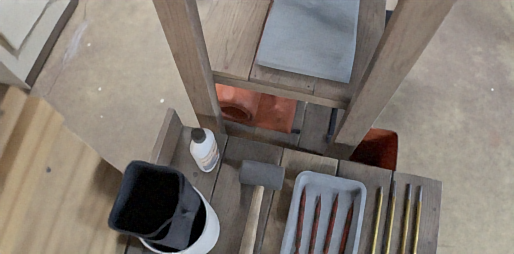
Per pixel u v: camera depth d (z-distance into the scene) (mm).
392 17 523
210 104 916
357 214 817
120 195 503
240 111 1198
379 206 836
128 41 2013
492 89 1916
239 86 873
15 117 335
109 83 1903
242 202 847
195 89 854
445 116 1844
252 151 897
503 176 1711
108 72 1931
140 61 1958
